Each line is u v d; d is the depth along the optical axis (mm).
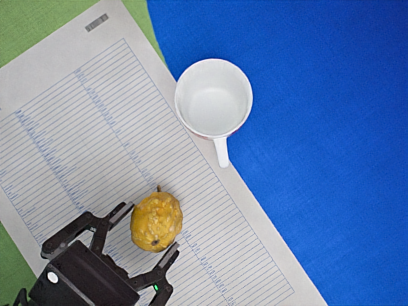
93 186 439
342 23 440
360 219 432
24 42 447
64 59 445
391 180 433
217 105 434
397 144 434
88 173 439
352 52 439
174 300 432
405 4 439
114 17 445
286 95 438
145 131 440
